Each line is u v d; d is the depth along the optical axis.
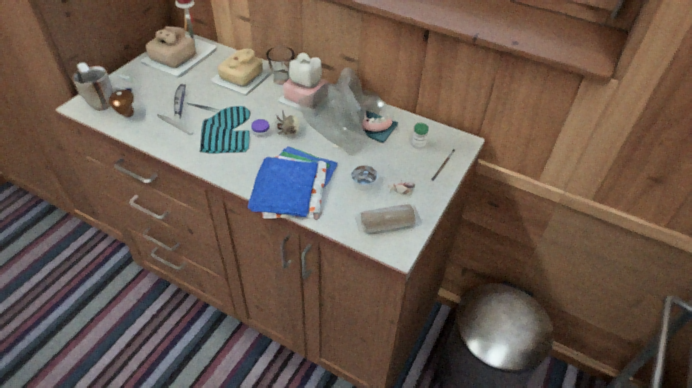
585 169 1.400
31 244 2.251
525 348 1.532
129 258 2.217
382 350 1.500
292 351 1.955
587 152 1.365
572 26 1.330
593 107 1.278
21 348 1.935
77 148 1.806
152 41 1.625
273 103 1.548
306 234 1.248
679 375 1.725
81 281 2.134
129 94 1.428
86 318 2.023
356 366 1.676
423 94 1.505
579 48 1.260
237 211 1.412
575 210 1.503
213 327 2.012
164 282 2.142
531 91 1.332
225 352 1.944
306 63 1.480
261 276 1.598
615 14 1.282
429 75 1.453
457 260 1.910
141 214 1.732
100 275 2.156
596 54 1.244
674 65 1.130
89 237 2.285
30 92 1.705
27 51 1.540
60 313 2.034
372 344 1.521
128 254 2.230
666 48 1.117
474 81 1.395
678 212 1.349
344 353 1.658
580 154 1.379
